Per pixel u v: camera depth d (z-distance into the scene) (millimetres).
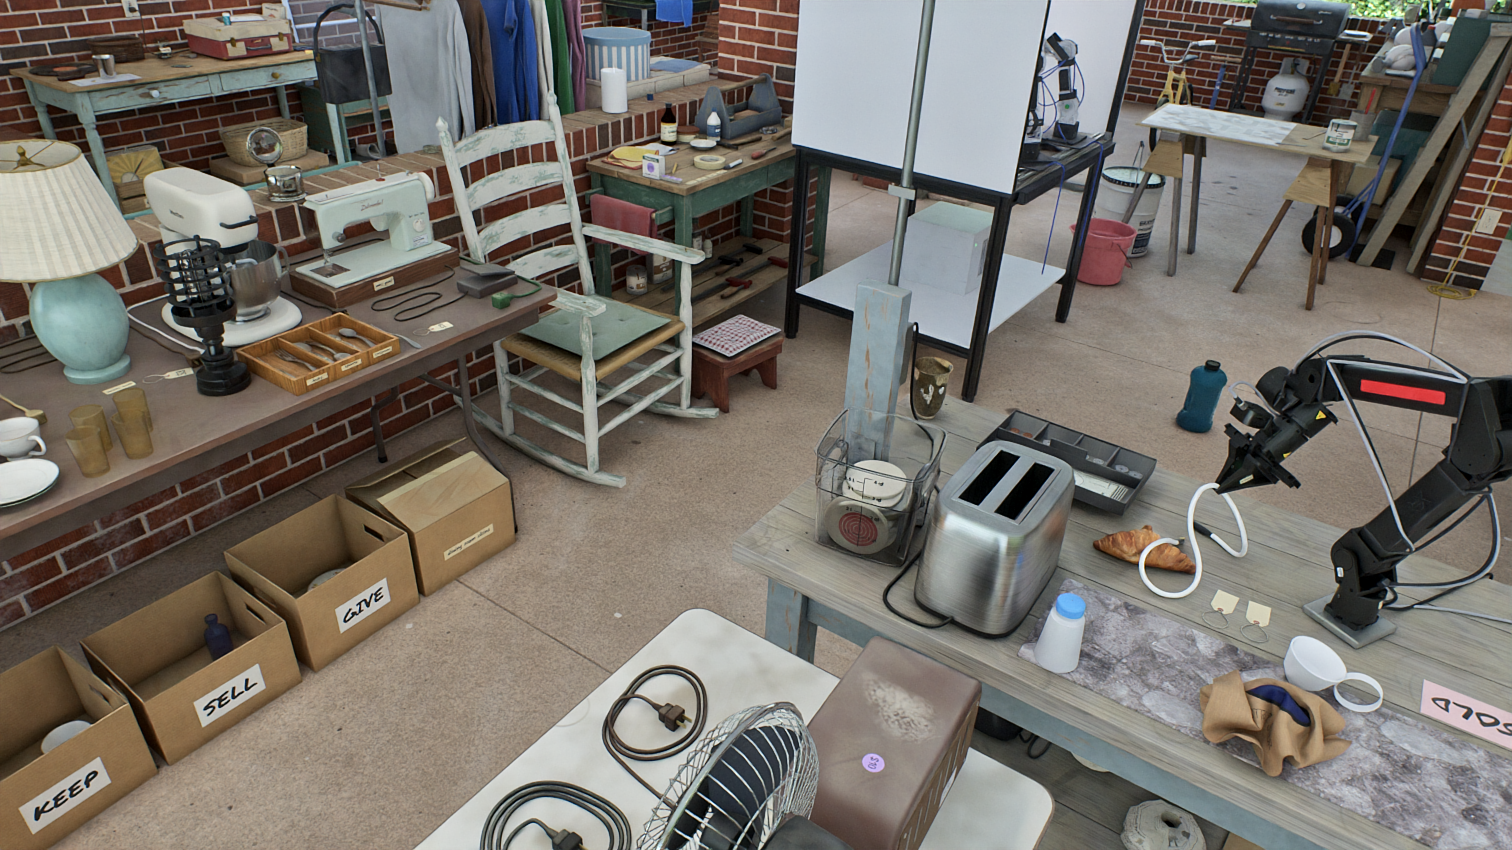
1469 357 4181
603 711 1329
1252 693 1246
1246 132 4535
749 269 4154
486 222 3294
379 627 2473
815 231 4320
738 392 3645
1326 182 4298
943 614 1416
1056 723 1404
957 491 1390
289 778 2077
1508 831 1147
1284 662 1331
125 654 2232
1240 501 1735
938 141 3277
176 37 5166
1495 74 4764
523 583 2655
